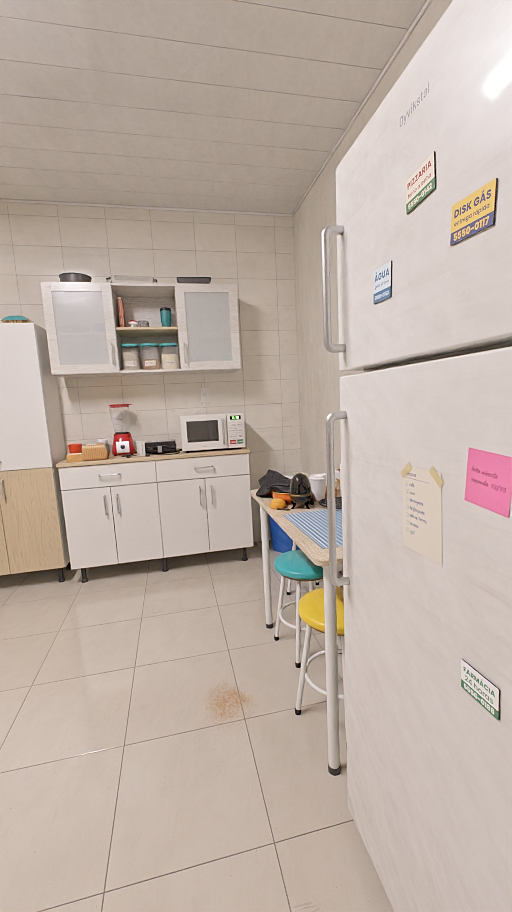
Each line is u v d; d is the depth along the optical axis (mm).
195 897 983
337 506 1625
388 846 880
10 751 1437
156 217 2946
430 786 700
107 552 2766
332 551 949
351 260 829
